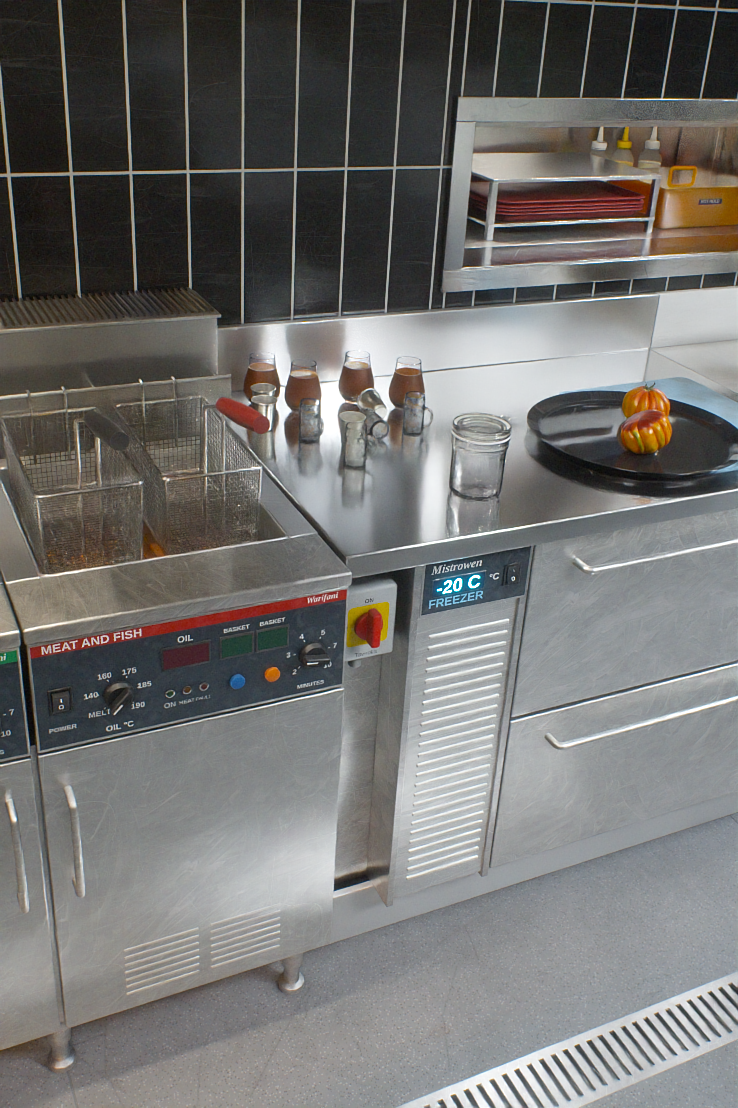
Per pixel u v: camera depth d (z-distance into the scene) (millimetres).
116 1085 1866
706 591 2079
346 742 1979
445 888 2235
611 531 1901
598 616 1982
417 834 2043
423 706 1903
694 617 2097
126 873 1682
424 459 1979
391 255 2259
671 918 2270
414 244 2271
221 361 2179
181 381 1917
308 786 1765
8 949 1649
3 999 1689
